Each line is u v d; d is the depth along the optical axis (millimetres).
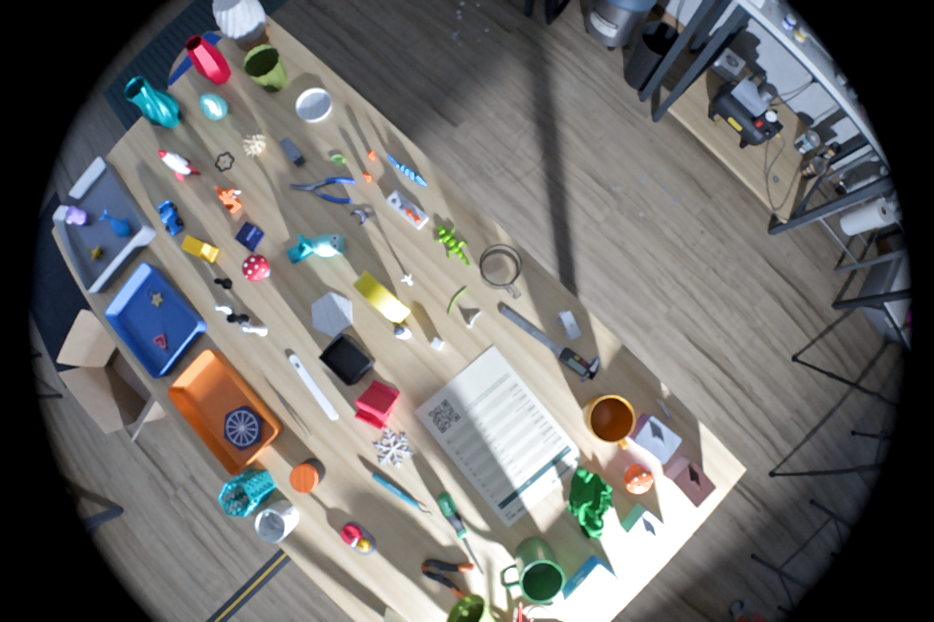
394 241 803
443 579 722
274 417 756
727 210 1741
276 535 708
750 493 1608
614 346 780
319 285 793
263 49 785
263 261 746
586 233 1728
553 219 1734
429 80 1806
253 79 778
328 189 814
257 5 769
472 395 770
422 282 794
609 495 744
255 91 840
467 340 782
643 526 703
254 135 797
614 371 775
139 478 1612
